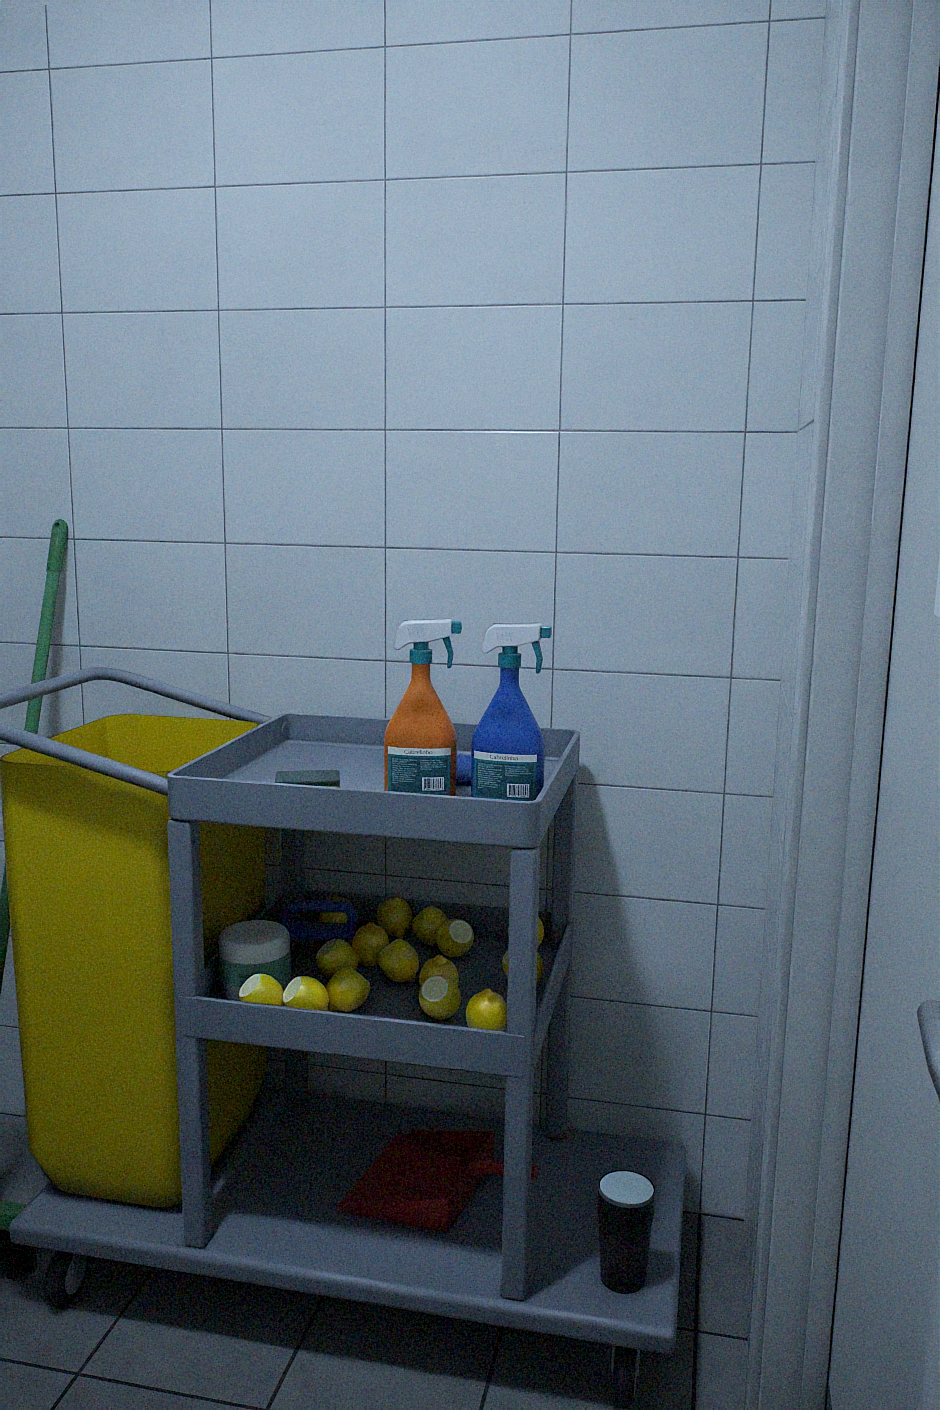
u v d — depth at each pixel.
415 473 1.940
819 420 1.220
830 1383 1.374
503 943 1.986
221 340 1.969
